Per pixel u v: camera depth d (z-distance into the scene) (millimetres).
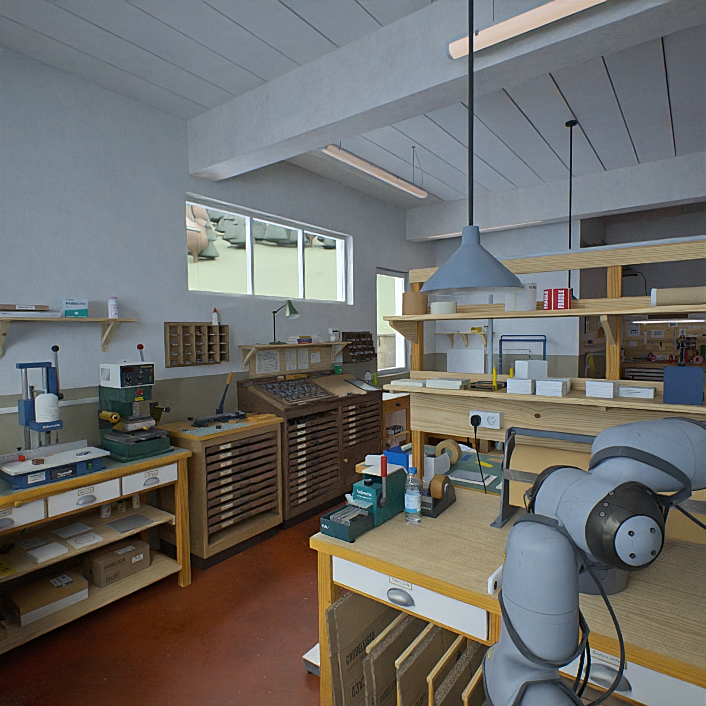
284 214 4504
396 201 5947
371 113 2667
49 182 2871
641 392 1552
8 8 2354
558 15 1850
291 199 4577
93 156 3075
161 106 3387
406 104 2566
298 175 4649
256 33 2575
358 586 1563
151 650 2391
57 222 2911
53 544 2550
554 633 654
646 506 617
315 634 2501
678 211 6689
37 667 2279
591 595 1272
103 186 3131
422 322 2203
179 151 3582
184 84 3093
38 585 2588
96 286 3108
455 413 2079
